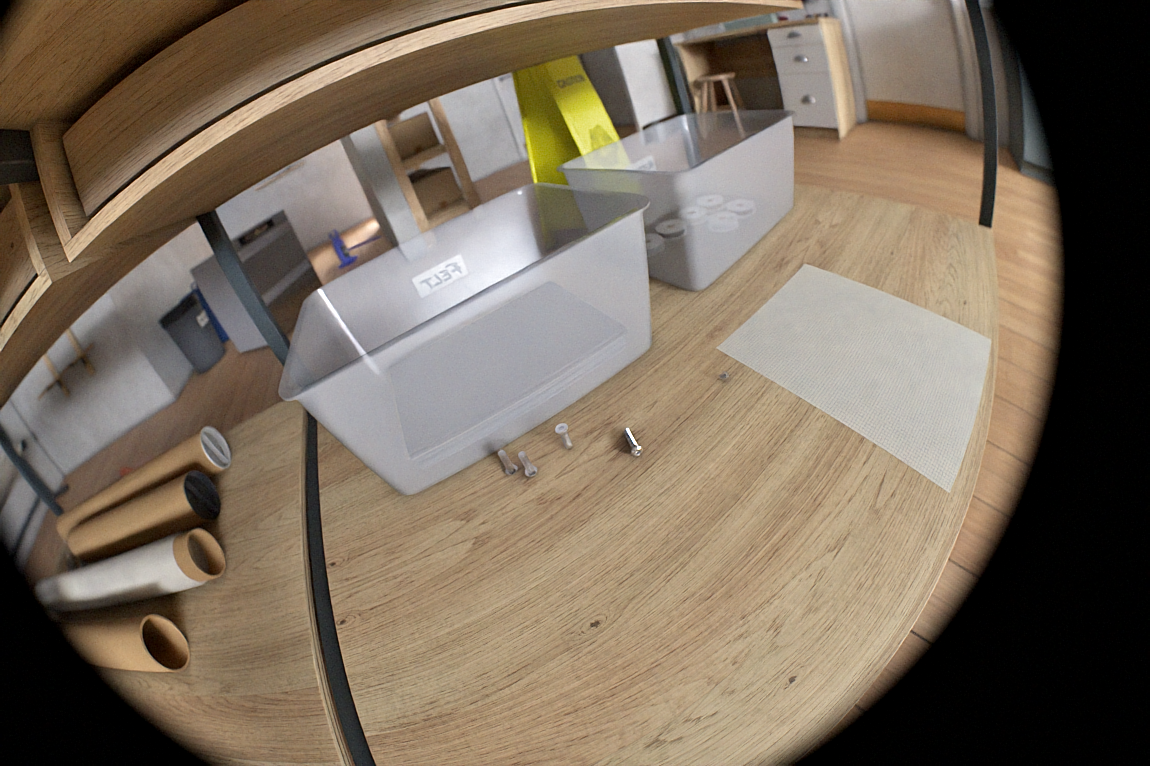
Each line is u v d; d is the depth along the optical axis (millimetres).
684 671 169
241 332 1869
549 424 512
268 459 633
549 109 1241
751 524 268
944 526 110
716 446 370
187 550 330
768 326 489
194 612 292
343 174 4301
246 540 440
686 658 180
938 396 220
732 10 534
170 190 270
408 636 276
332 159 4194
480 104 3731
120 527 379
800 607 165
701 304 606
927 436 200
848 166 1230
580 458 441
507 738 152
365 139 1894
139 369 1560
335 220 4405
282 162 603
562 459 450
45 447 1122
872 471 226
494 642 256
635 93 2597
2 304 147
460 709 188
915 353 288
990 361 174
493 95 3759
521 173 3422
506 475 457
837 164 1291
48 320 265
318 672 232
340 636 280
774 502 274
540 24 362
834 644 110
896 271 415
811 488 261
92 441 1395
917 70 1057
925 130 1175
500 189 3108
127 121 212
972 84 643
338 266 2811
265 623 293
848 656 89
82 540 323
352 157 2571
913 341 303
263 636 272
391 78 370
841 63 1427
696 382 469
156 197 254
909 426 228
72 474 1233
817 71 1426
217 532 462
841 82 1448
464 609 299
